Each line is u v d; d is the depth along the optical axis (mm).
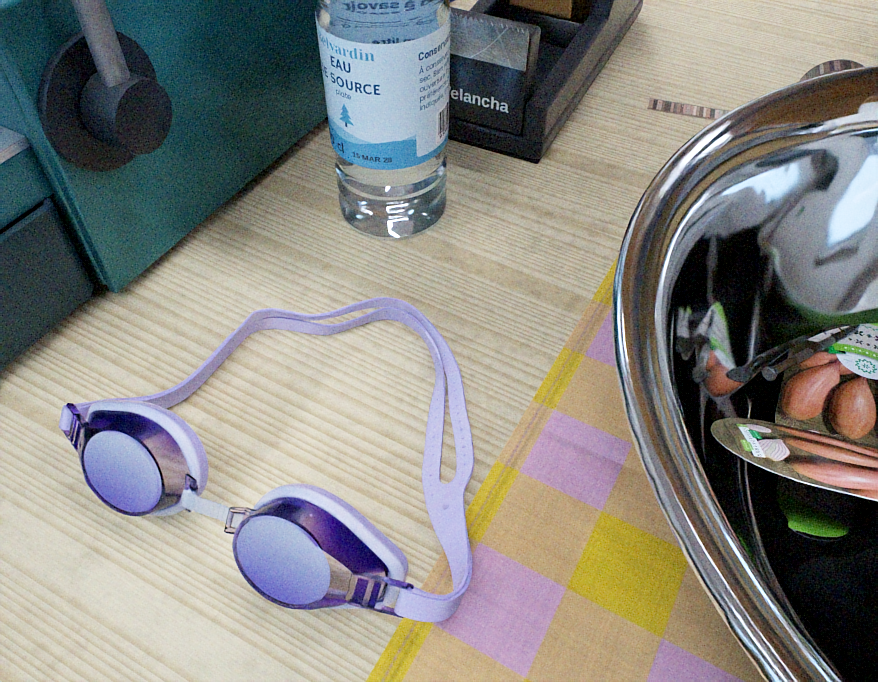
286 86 425
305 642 264
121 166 341
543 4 482
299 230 413
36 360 352
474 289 381
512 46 401
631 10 537
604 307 370
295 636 265
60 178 318
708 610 269
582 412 328
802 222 311
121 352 355
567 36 522
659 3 591
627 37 555
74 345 358
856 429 290
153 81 305
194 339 360
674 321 238
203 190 396
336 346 356
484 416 328
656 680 253
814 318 328
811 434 283
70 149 308
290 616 270
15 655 262
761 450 252
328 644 263
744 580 161
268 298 378
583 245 402
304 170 450
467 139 460
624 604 271
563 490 302
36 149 311
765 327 317
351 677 256
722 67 524
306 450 317
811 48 541
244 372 346
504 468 309
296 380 342
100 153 322
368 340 358
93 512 299
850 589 272
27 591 277
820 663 152
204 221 419
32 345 358
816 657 153
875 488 237
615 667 256
